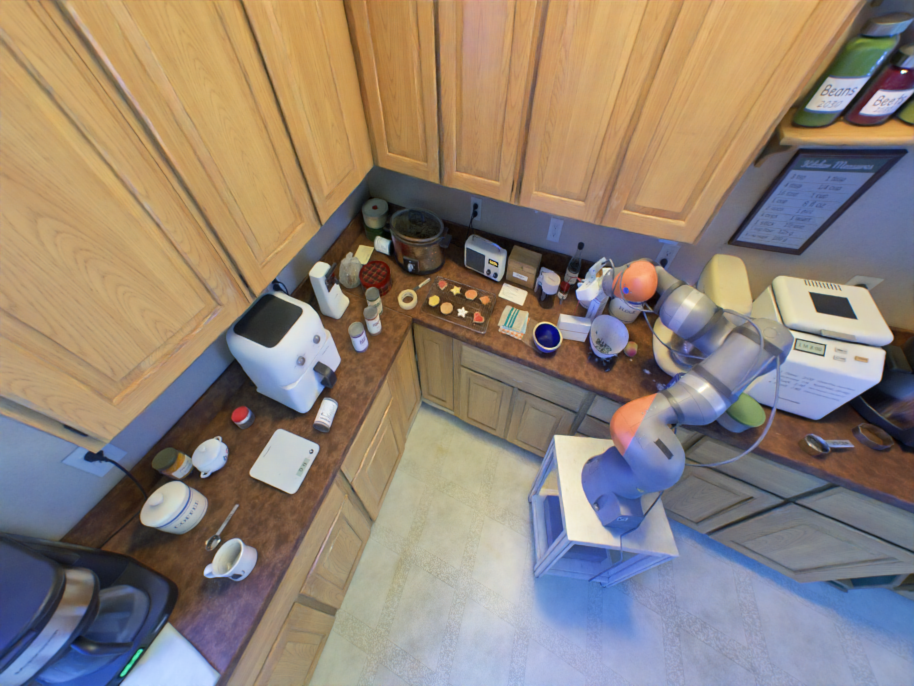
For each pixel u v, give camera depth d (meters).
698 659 1.778
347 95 1.328
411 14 1.175
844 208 1.345
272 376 1.241
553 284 1.649
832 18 0.897
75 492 1.114
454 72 1.220
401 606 1.845
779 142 1.151
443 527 2.047
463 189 1.484
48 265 0.712
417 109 1.352
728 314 1.289
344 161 1.385
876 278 1.464
